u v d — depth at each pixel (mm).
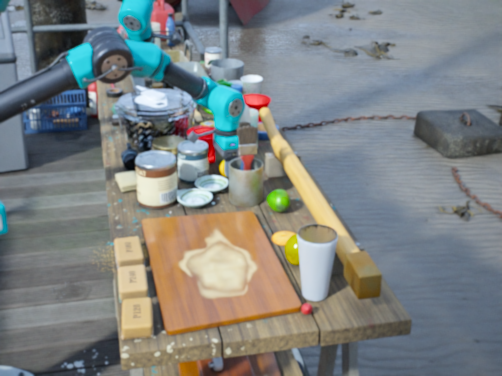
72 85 1927
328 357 2097
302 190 2007
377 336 1617
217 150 2230
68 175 4283
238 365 2269
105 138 2543
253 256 1822
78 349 2858
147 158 2076
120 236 1935
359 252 1674
